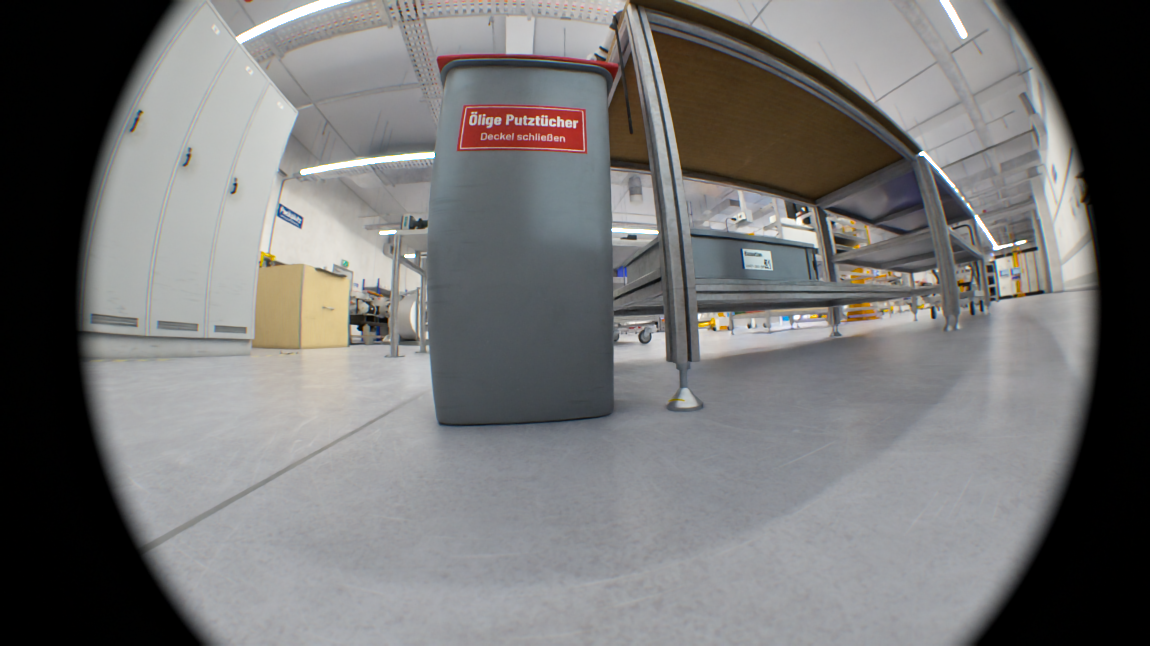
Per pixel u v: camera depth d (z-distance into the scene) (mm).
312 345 2275
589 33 3380
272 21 1074
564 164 410
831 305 1438
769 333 2712
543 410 379
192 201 615
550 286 393
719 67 668
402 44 2986
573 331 395
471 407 360
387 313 4910
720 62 648
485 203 382
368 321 4533
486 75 394
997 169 2787
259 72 813
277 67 2301
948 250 739
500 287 379
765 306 1326
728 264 761
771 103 784
